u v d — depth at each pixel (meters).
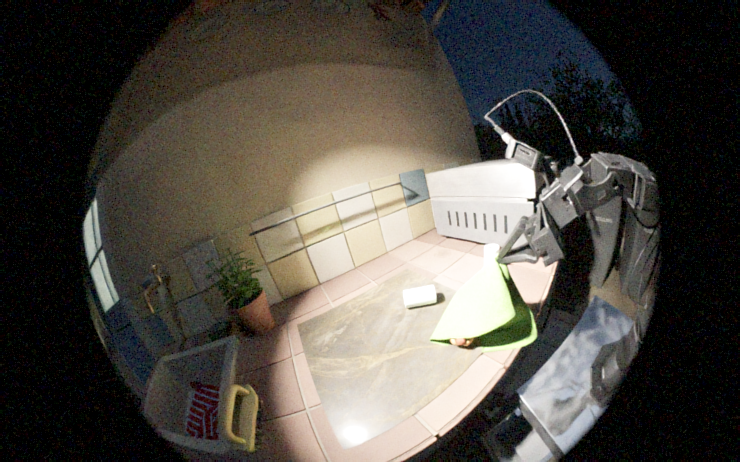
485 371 0.202
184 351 0.308
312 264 0.653
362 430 0.163
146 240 0.302
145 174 0.263
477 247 0.596
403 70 0.708
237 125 0.446
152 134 0.238
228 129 0.432
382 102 0.688
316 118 0.577
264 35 0.362
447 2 0.462
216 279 0.474
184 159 0.364
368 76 0.635
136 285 0.253
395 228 0.790
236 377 0.268
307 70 0.513
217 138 0.419
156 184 0.308
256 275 0.548
